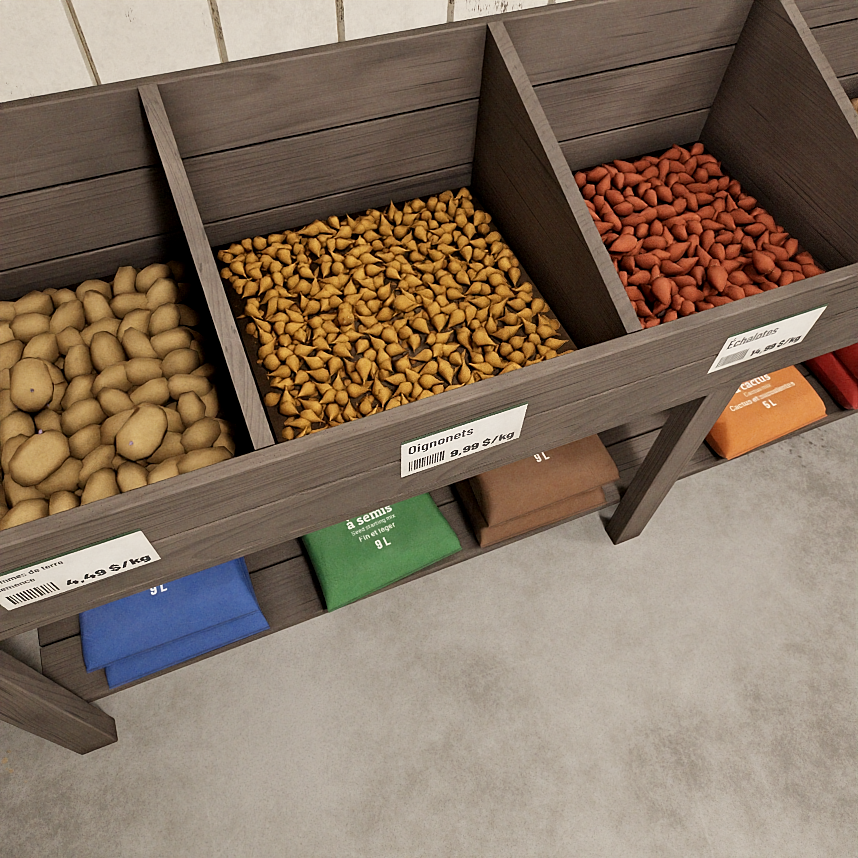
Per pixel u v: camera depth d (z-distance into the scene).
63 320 0.843
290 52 0.816
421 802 1.159
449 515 1.305
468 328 0.902
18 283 0.903
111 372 0.809
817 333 0.942
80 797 1.145
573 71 0.975
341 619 1.321
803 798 1.183
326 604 1.156
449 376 0.845
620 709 1.250
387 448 0.743
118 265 0.940
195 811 1.140
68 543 0.655
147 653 1.073
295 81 0.833
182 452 0.766
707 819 1.160
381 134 0.936
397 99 0.904
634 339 0.779
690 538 1.439
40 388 0.752
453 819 1.147
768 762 1.211
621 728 1.233
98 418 0.792
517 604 1.349
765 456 1.555
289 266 0.933
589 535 1.434
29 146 0.775
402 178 1.013
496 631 1.319
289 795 1.157
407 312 0.904
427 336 0.882
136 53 0.763
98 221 0.878
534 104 0.847
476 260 0.961
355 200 1.006
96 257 0.917
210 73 0.789
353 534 1.185
